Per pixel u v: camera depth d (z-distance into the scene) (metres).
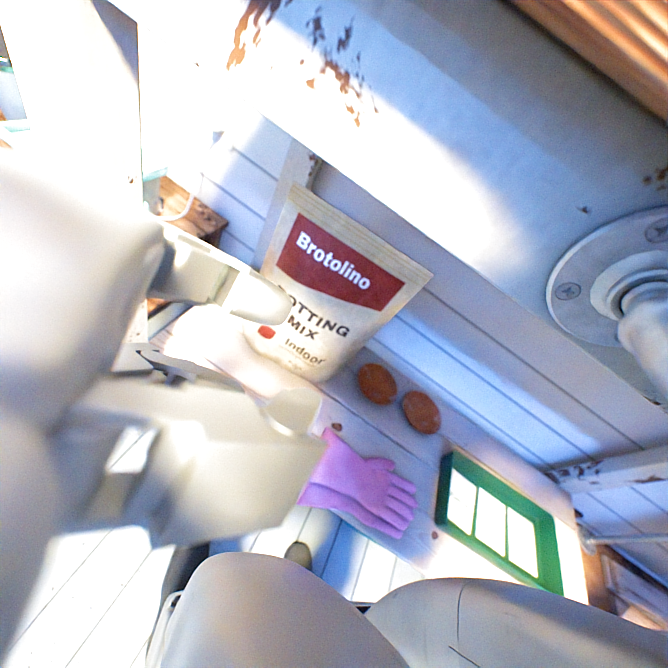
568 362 0.691
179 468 0.061
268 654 0.100
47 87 0.188
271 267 0.521
